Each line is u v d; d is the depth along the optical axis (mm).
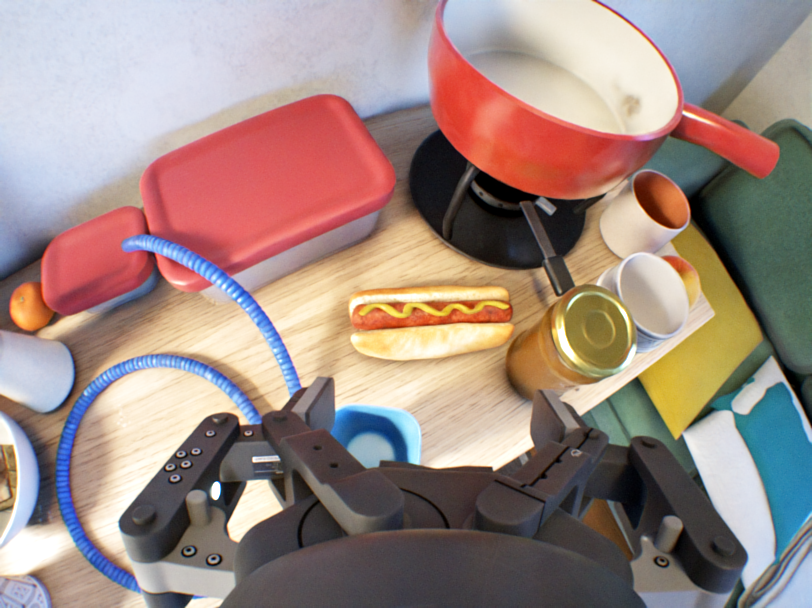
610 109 355
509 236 427
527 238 429
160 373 346
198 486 86
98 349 345
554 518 82
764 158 251
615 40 316
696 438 703
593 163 253
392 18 363
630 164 260
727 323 724
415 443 267
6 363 247
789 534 601
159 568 68
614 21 303
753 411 700
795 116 826
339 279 398
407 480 97
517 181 293
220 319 371
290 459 99
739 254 850
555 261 378
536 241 429
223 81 338
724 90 884
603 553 70
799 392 860
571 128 229
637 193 435
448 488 94
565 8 319
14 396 266
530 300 413
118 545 288
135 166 364
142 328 358
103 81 268
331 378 161
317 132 358
